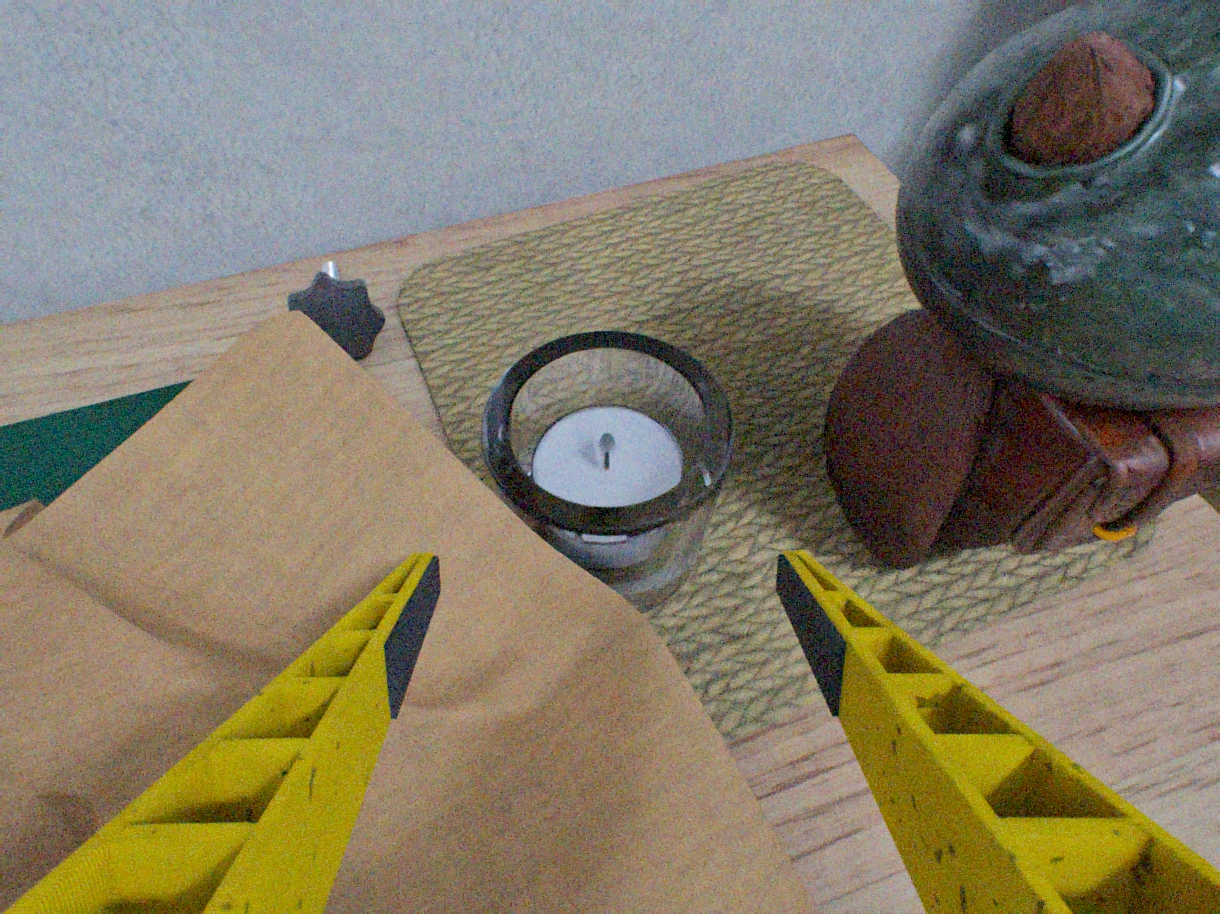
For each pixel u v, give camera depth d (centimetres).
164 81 25.1
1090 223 12.0
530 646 18.5
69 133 25.4
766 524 22.5
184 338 27.5
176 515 14.8
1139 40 12.2
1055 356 13.2
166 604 15.7
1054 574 21.5
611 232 30.0
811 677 19.9
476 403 25.2
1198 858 6.7
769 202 31.0
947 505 17.8
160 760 18.9
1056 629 21.0
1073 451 15.4
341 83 26.9
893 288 28.1
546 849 17.3
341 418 15.7
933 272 14.1
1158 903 6.9
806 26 31.3
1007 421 16.7
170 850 7.0
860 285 28.2
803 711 19.8
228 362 15.3
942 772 7.9
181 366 26.8
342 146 28.7
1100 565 21.7
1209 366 12.4
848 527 22.4
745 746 19.3
